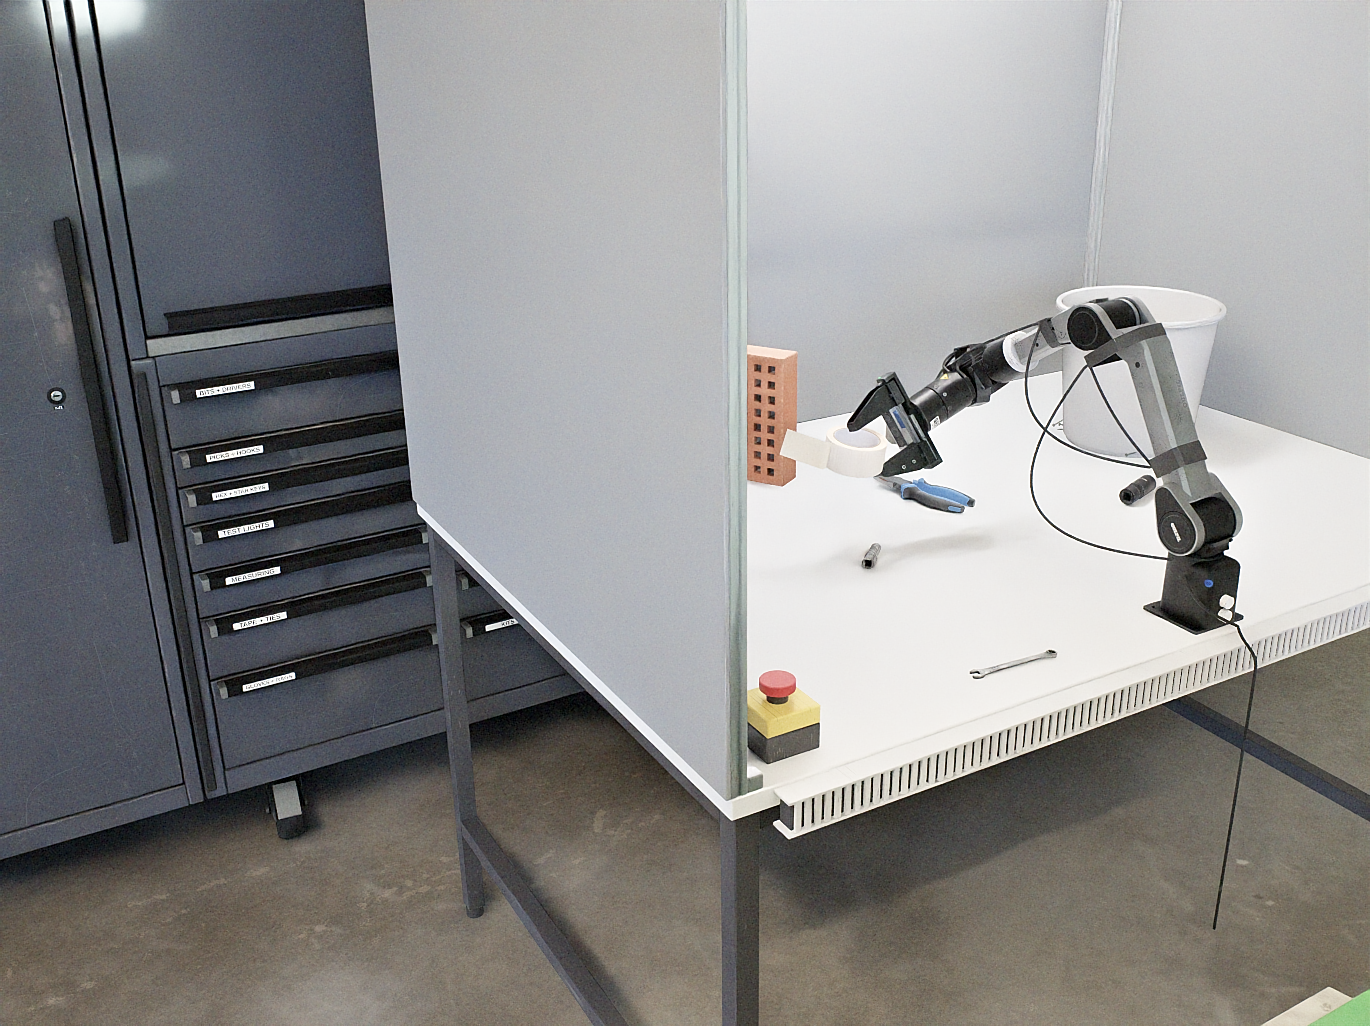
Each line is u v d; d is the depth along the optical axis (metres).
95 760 2.395
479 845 2.306
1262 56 2.307
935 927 2.414
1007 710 1.538
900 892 2.508
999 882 2.529
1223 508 1.697
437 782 2.877
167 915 2.479
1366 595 1.797
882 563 1.915
